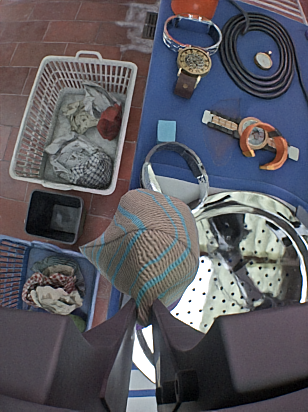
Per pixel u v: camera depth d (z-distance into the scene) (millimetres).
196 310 307
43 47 1370
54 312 985
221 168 343
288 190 336
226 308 305
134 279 125
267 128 324
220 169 343
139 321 121
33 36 1387
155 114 357
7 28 1409
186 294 311
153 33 1462
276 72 360
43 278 1009
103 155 1081
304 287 306
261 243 319
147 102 361
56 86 1212
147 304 120
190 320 305
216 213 326
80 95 1303
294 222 307
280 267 312
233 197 316
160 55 372
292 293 304
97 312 1143
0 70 1355
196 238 149
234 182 339
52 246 896
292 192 336
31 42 1381
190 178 341
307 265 305
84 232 1203
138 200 159
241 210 324
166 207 149
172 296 159
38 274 1017
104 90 1172
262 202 313
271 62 361
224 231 324
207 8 344
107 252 160
